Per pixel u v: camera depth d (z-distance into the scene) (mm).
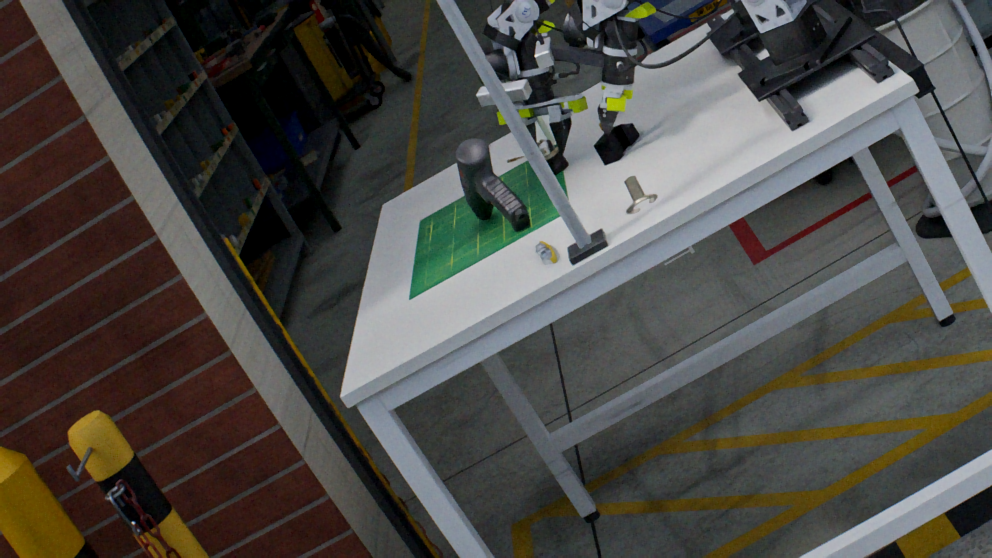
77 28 2544
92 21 2670
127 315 2421
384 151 8385
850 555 2416
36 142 2342
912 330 3496
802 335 3754
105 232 2390
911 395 3226
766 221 4582
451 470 4008
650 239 2250
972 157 3788
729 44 2830
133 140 2550
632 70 2615
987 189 3811
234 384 2477
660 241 2263
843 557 2415
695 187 2304
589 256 2251
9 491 2233
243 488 2510
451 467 4026
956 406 3094
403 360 2228
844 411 3303
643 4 2584
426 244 2741
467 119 8047
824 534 2892
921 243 3905
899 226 3364
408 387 2241
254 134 8579
